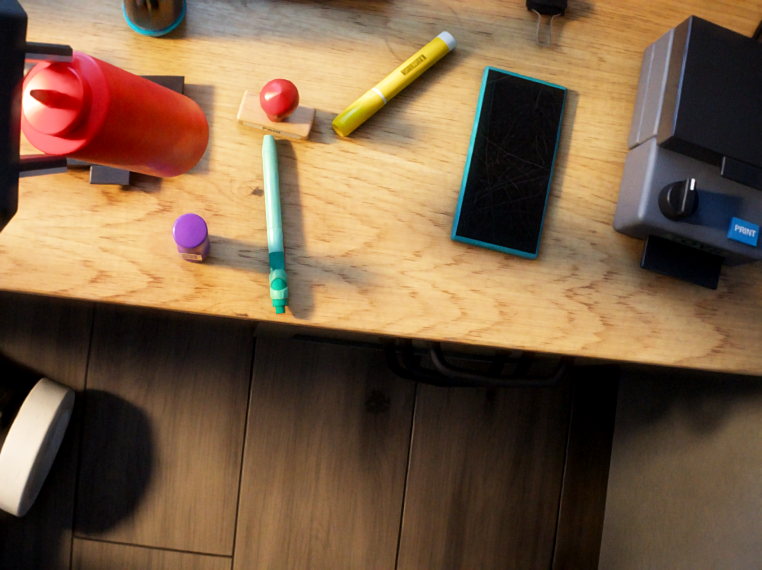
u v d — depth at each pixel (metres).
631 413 1.369
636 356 0.842
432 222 0.826
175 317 1.521
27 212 0.781
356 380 1.552
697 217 0.789
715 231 0.790
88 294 0.784
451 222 0.828
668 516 1.204
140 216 0.794
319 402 1.541
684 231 0.787
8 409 1.300
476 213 0.822
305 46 0.822
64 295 0.783
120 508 1.488
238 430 1.522
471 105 0.838
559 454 1.587
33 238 0.781
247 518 1.514
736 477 1.045
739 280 0.861
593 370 1.604
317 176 0.816
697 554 1.107
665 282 0.850
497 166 0.827
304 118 0.800
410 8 0.837
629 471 1.345
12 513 1.336
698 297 0.854
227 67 0.812
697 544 1.112
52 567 1.466
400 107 0.829
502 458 1.574
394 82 0.813
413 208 0.825
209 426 1.516
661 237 0.814
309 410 1.539
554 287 0.836
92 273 0.786
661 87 0.796
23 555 1.461
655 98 0.803
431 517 1.552
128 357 1.507
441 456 1.561
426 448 1.559
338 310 0.810
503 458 1.574
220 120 0.808
